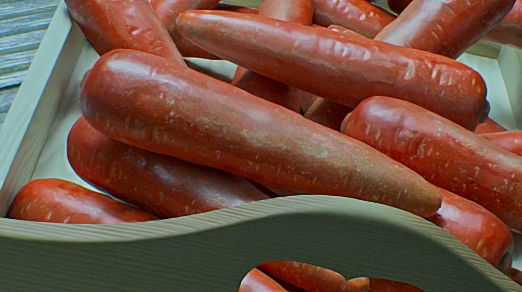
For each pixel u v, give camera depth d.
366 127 0.511
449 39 0.582
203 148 0.457
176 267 0.408
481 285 0.405
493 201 0.503
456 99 0.531
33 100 0.526
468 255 0.403
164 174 0.474
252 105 0.461
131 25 0.578
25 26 0.712
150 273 0.410
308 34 0.540
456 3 0.585
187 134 0.454
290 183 0.462
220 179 0.470
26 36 0.701
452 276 0.404
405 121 0.509
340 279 0.442
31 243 0.405
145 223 0.409
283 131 0.457
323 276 0.444
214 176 0.471
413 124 0.508
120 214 0.472
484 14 0.589
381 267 0.403
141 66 0.459
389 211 0.396
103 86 0.456
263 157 0.455
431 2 0.587
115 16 0.579
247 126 0.455
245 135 0.454
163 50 0.578
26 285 0.416
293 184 0.462
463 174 0.502
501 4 0.594
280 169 0.458
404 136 0.506
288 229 0.396
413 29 0.581
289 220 0.394
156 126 0.455
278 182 0.463
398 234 0.395
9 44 0.689
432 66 0.535
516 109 0.718
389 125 0.508
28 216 0.483
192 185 0.469
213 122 0.454
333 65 0.535
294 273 0.449
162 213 0.478
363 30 0.659
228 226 0.397
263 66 0.544
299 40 0.538
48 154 0.578
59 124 0.604
